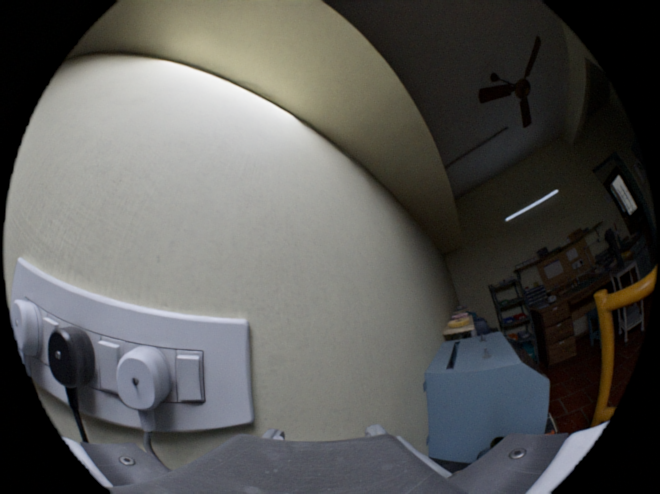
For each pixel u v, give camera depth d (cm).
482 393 17.2
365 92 39.6
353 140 59.6
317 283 21.2
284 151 30.0
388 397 19.6
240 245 15.8
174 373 6.0
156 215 9.7
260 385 10.6
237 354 10.2
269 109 35.4
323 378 15.0
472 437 12.1
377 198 62.2
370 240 38.7
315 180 33.1
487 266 165.7
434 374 28.9
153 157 10.0
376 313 27.5
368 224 42.3
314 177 33.5
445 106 90.1
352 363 18.7
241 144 21.8
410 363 28.6
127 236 7.0
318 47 24.2
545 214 92.7
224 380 8.4
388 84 35.9
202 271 11.8
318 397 13.3
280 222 21.2
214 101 20.5
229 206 16.5
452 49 38.8
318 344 16.9
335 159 49.5
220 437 5.5
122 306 5.0
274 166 25.5
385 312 29.8
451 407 21.1
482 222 181.1
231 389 8.3
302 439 9.2
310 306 18.8
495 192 163.5
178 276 10.0
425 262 80.6
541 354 56.0
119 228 6.4
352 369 18.2
